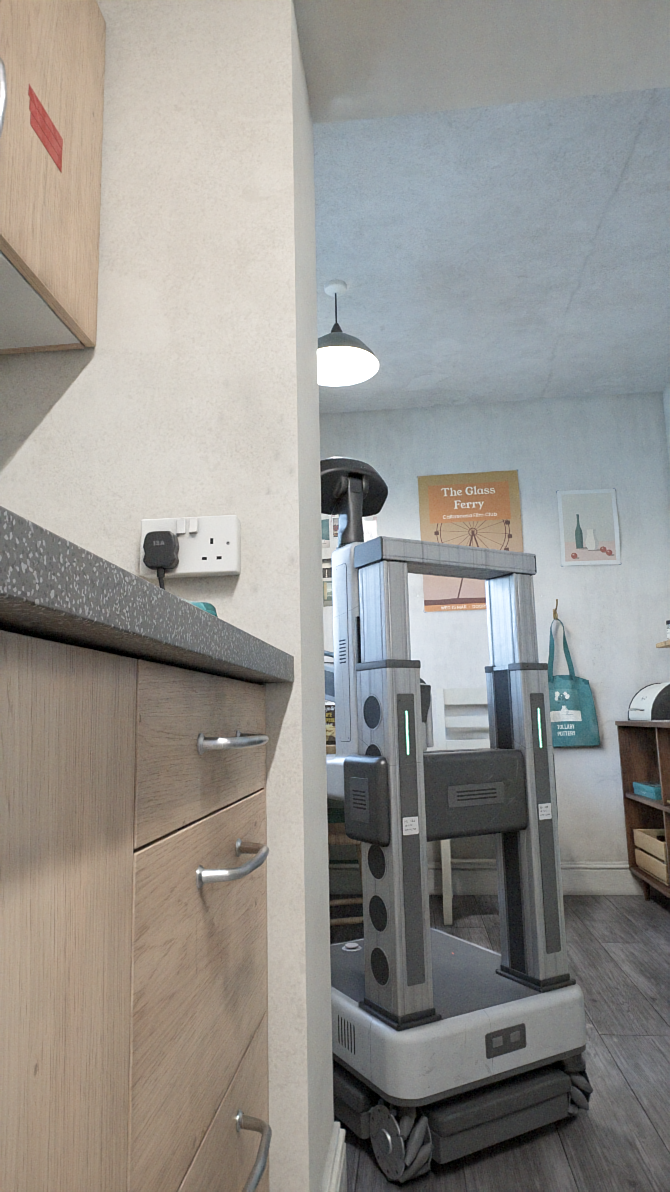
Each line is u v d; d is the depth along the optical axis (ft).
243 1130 2.745
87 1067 1.493
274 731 3.499
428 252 8.411
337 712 5.326
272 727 3.503
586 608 11.778
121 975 1.680
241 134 4.028
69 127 3.651
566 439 12.243
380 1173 4.432
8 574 1.020
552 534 12.022
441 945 5.991
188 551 3.568
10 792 1.247
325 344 8.416
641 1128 4.851
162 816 1.995
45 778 1.368
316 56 4.586
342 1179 3.907
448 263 8.624
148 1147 1.803
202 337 3.863
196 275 3.923
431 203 7.608
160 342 3.885
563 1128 4.871
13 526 1.038
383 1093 4.381
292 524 3.650
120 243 4.004
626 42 4.536
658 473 11.990
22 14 3.220
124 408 3.848
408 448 12.516
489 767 5.087
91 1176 1.492
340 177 7.215
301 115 4.432
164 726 2.039
